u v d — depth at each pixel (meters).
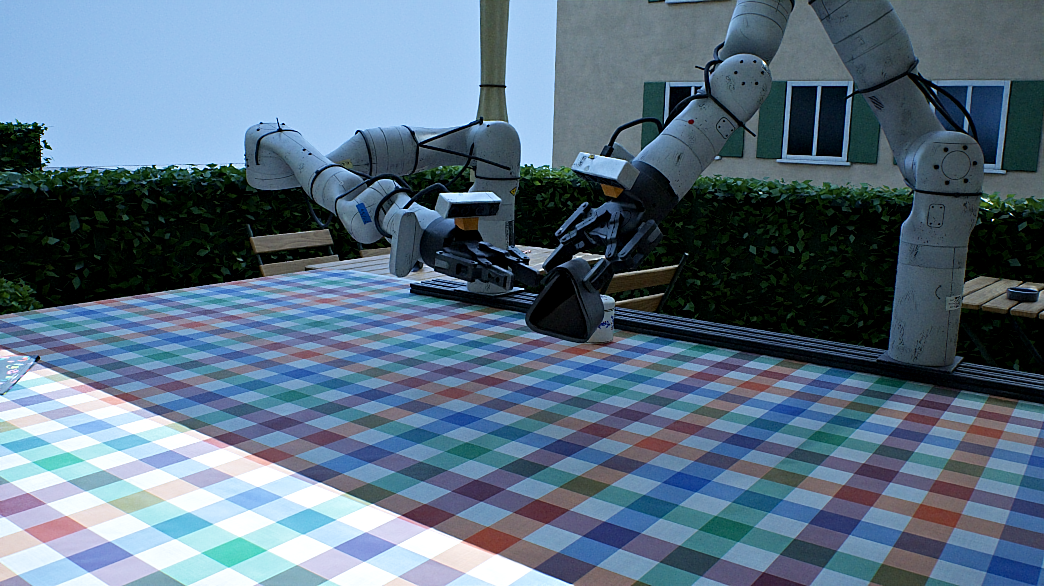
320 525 0.732
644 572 0.668
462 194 1.119
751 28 1.063
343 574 0.652
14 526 0.707
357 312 1.588
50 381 1.110
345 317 1.543
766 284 4.341
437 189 1.632
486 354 1.315
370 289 1.819
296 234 3.690
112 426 0.953
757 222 4.367
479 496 0.801
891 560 0.695
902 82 1.182
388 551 0.690
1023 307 2.788
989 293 3.039
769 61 1.096
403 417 1.016
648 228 0.962
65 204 3.526
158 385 1.109
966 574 0.673
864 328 4.127
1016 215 3.681
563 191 5.093
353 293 1.770
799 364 1.306
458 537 0.718
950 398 1.148
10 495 0.766
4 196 3.321
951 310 1.200
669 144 1.016
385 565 0.668
